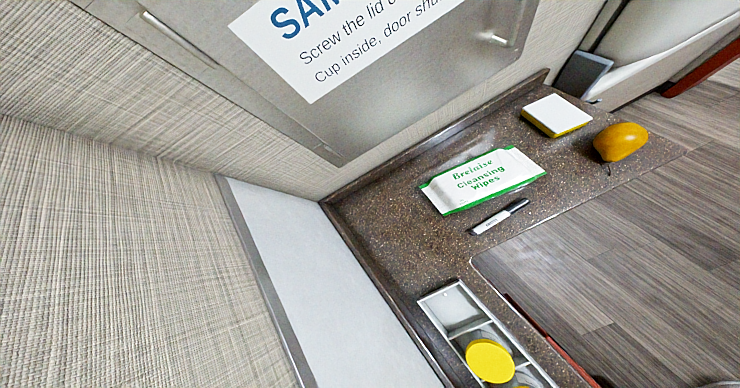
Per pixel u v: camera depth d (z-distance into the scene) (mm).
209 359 150
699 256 898
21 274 117
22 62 150
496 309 386
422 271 446
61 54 155
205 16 159
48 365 103
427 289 432
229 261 221
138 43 167
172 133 238
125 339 127
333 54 223
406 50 257
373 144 401
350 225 534
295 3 174
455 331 382
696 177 978
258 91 223
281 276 257
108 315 129
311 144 347
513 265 1101
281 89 232
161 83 195
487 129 496
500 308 384
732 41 831
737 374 777
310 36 200
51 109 178
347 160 433
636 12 345
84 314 123
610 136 366
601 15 377
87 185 175
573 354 929
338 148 365
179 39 164
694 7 313
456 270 426
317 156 384
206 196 266
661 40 365
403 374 289
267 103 253
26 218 134
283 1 170
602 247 1009
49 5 135
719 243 891
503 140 476
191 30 162
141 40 164
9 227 126
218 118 246
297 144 337
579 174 409
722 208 920
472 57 315
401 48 252
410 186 515
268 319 205
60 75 164
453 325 394
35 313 111
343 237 481
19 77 156
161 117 219
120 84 183
